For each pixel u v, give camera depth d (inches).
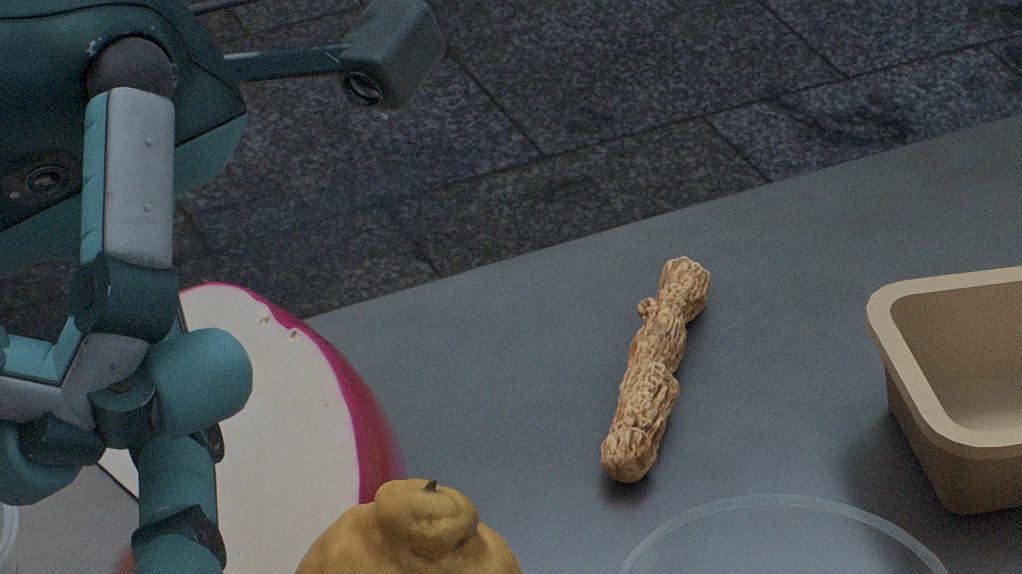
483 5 113.64
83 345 19.90
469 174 102.52
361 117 105.37
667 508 29.36
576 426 30.41
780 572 28.65
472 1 113.87
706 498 29.56
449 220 99.81
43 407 20.13
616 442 29.39
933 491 30.00
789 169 104.67
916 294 30.49
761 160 105.04
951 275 30.85
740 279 33.07
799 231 34.06
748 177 103.94
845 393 31.34
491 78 108.60
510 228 99.69
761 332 32.19
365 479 27.04
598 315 32.20
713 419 30.73
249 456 27.84
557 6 114.04
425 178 102.05
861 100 109.54
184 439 21.86
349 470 27.06
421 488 24.59
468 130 105.15
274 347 27.96
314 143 103.54
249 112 105.11
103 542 28.06
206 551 20.98
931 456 29.47
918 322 30.71
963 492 29.20
